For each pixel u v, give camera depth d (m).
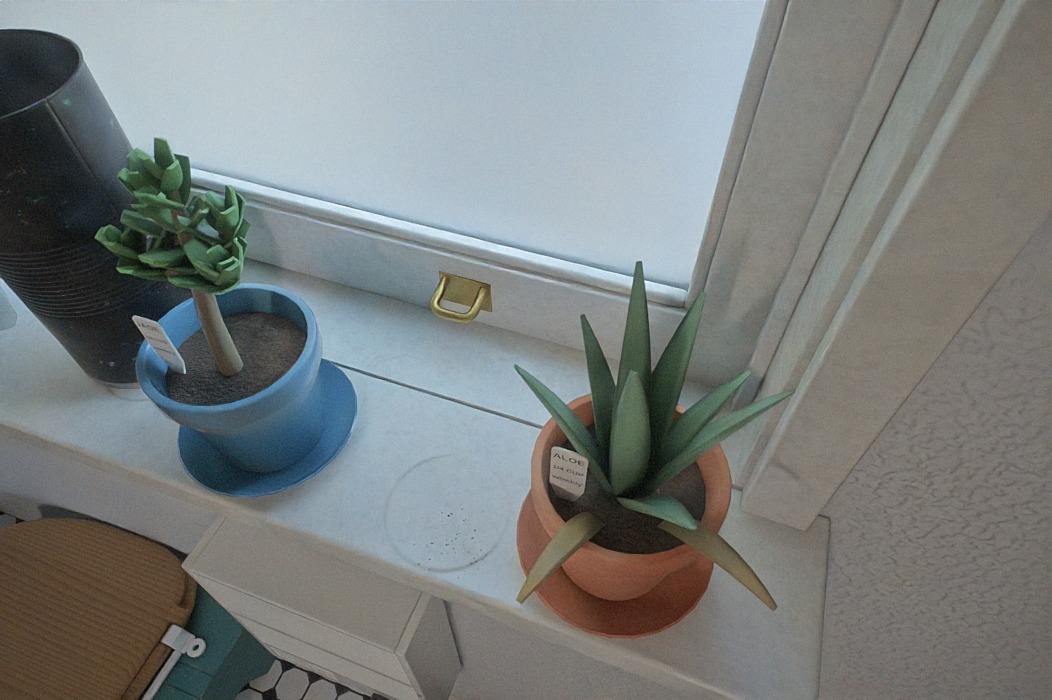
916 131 0.221
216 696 1.115
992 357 0.276
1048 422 0.290
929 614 0.440
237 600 0.805
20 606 1.072
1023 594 0.388
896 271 0.242
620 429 0.256
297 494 0.407
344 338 0.487
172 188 0.294
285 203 0.479
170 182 0.291
